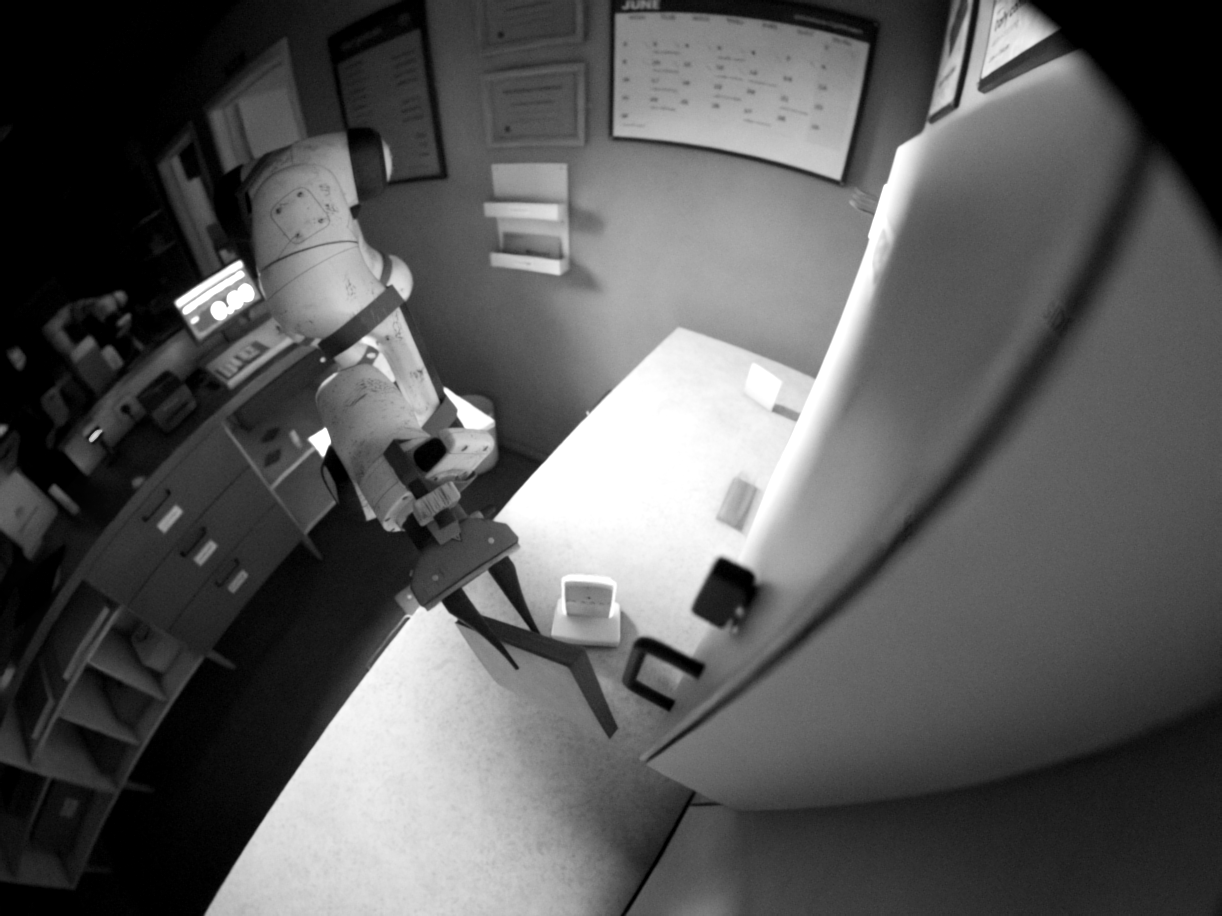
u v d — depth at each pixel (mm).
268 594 1655
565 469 741
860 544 52
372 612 1608
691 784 246
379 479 346
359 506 424
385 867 429
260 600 1640
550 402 1652
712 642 205
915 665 61
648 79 523
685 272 951
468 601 375
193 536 1038
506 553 395
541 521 683
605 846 449
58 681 724
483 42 515
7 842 457
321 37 485
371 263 529
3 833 467
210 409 948
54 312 2327
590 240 997
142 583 909
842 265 707
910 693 67
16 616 588
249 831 1151
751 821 218
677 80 502
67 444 748
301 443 1376
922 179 58
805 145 513
